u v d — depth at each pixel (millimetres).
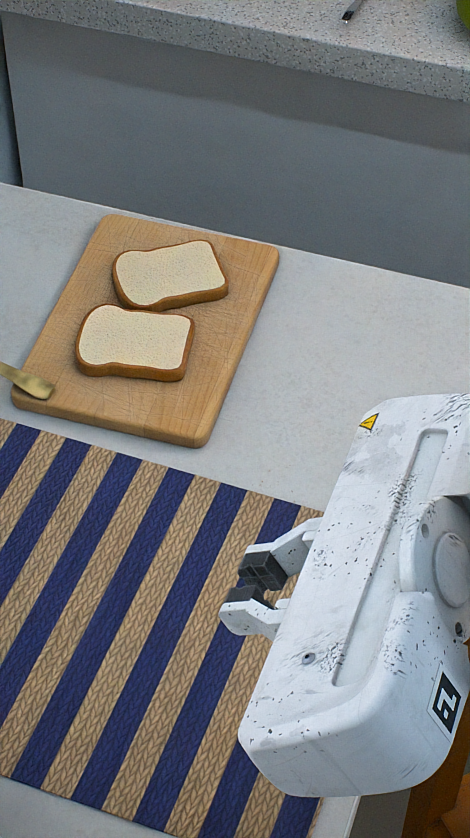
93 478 1143
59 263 1311
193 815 955
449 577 603
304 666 587
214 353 1216
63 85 1535
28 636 1046
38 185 1655
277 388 1212
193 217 1614
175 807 959
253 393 1208
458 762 1447
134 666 1030
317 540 643
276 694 583
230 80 1460
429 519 602
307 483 1145
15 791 968
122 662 1032
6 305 1275
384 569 609
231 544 1101
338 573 618
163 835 949
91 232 1339
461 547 616
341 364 1231
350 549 626
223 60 1445
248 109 1479
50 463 1153
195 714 1005
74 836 948
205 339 1227
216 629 1051
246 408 1197
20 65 1534
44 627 1051
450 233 1513
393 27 1370
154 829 951
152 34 1412
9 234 1336
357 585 607
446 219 1501
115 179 1610
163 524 1113
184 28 1394
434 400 673
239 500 1129
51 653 1036
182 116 1514
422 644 566
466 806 1535
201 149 1538
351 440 1175
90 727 997
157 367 1187
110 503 1127
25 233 1338
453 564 608
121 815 955
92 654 1036
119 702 1011
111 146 1576
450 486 621
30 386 1180
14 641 1043
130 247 1302
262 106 1471
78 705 1009
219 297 1256
